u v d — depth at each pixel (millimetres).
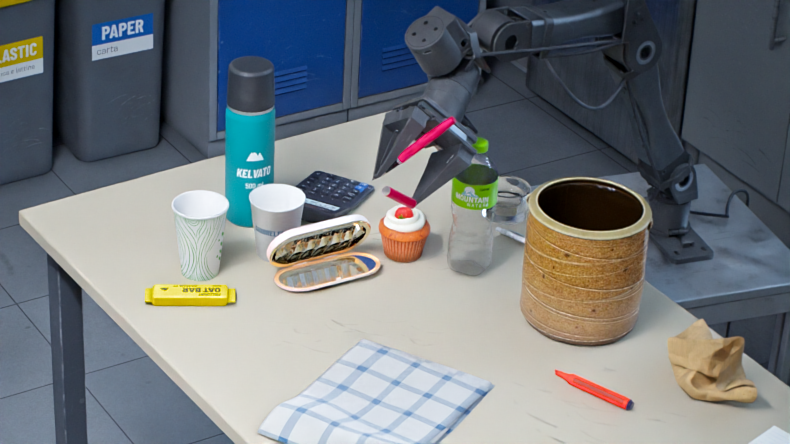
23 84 4522
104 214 3054
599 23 2826
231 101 2924
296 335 2793
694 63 4465
